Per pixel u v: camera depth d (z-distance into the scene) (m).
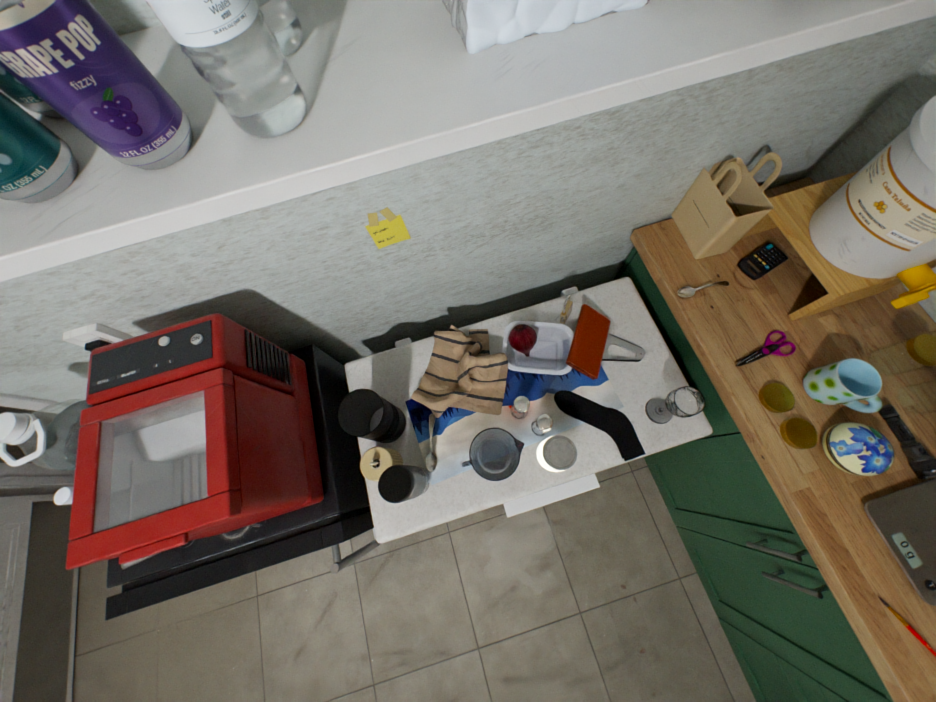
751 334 0.871
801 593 0.860
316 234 0.677
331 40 0.329
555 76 0.292
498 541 1.554
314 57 0.322
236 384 0.629
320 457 0.866
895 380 0.812
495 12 0.289
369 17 0.337
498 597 1.483
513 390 0.920
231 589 1.558
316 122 0.292
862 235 0.689
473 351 0.875
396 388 0.945
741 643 1.182
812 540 0.722
